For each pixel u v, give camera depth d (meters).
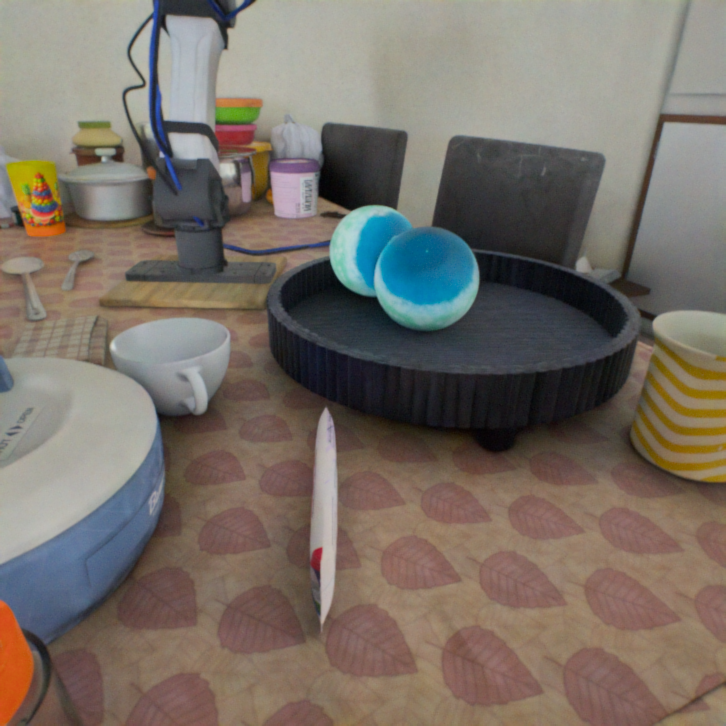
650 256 2.173
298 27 1.412
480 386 0.377
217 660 0.258
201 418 0.449
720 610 0.287
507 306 0.596
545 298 0.620
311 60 1.458
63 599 0.247
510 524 0.343
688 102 1.948
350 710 0.238
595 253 2.211
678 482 0.382
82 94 1.278
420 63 1.586
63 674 0.251
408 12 1.513
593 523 0.345
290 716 0.235
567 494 0.369
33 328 0.570
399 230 0.563
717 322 0.403
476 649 0.265
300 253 0.918
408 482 0.378
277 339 0.471
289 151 1.355
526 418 0.394
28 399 0.313
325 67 1.480
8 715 0.156
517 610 0.286
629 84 1.934
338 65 1.493
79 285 0.752
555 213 0.805
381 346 0.497
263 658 0.259
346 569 0.309
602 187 2.080
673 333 0.405
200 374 0.422
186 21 0.683
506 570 0.310
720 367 0.339
